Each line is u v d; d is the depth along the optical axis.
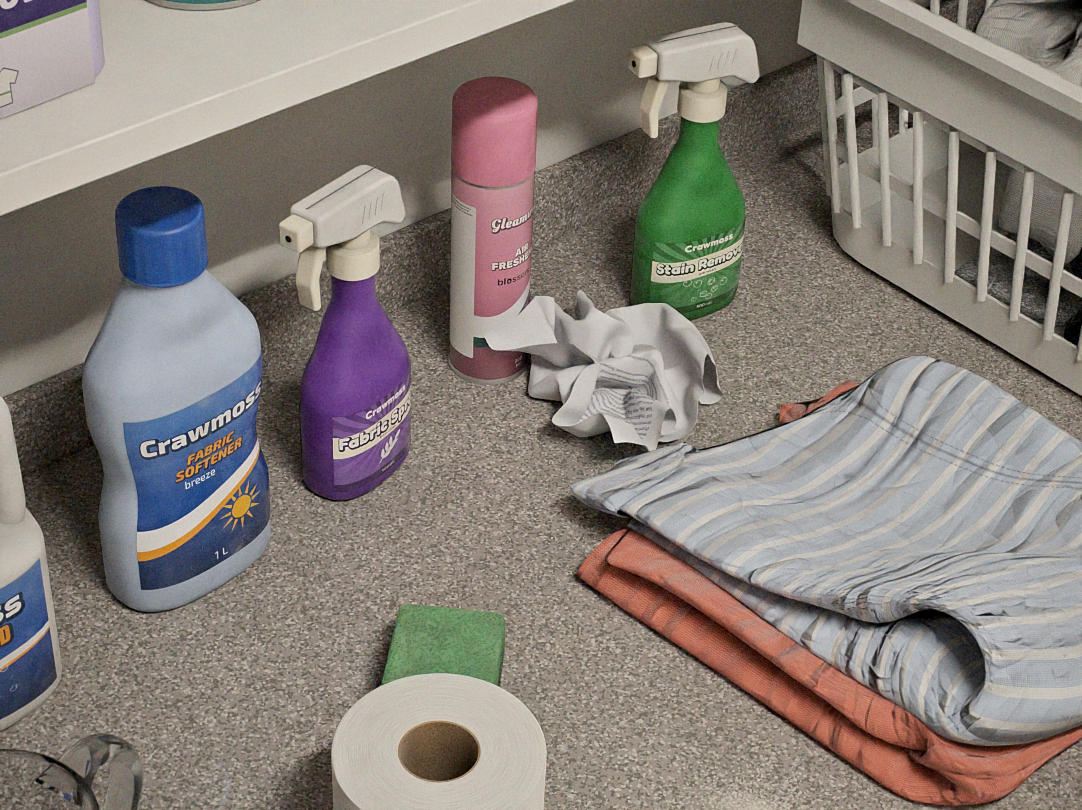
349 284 1.345
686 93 1.492
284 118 1.443
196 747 1.256
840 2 1.518
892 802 1.242
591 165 1.652
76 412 1.436
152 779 1.236
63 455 1.448
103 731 1.263
